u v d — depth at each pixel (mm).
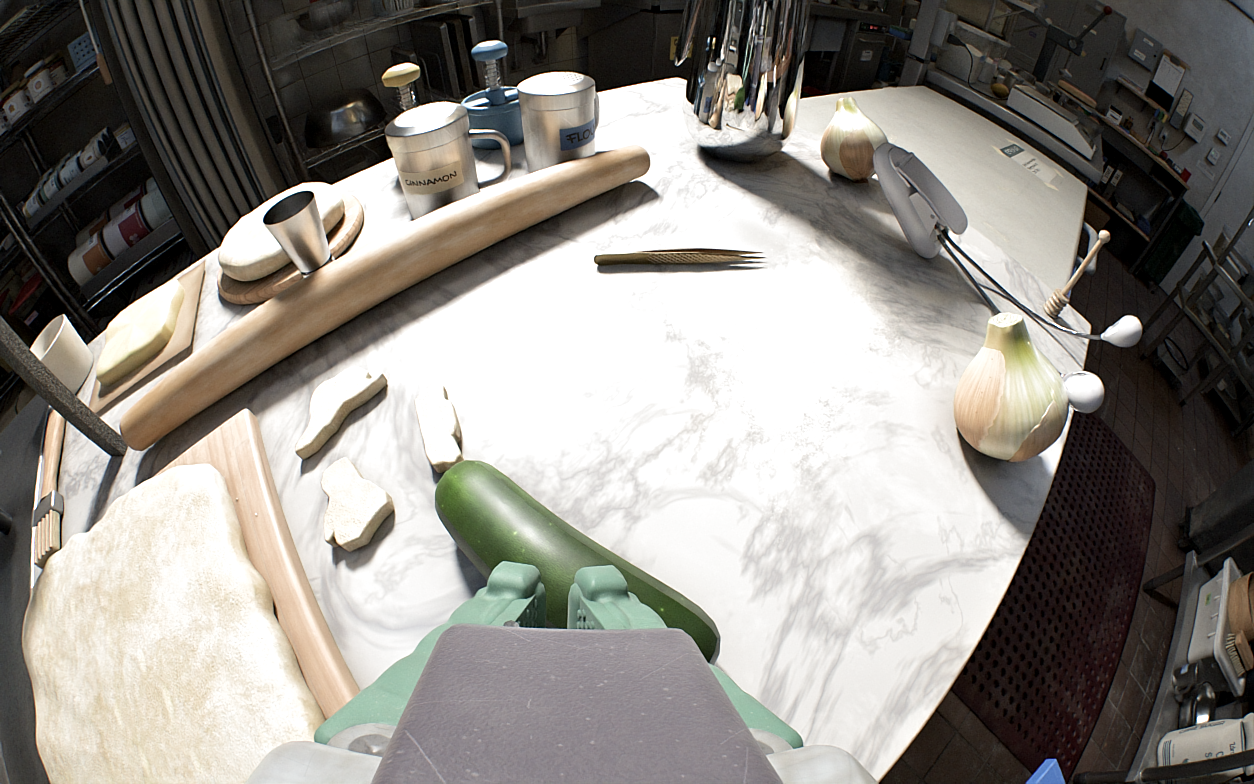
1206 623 473
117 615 129
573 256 345
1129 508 1051
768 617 194
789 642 187
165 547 159
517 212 333
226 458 217
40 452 215
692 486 236
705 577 207
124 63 512
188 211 1013
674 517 225
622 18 1735
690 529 222
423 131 301
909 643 181
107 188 987
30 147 581
